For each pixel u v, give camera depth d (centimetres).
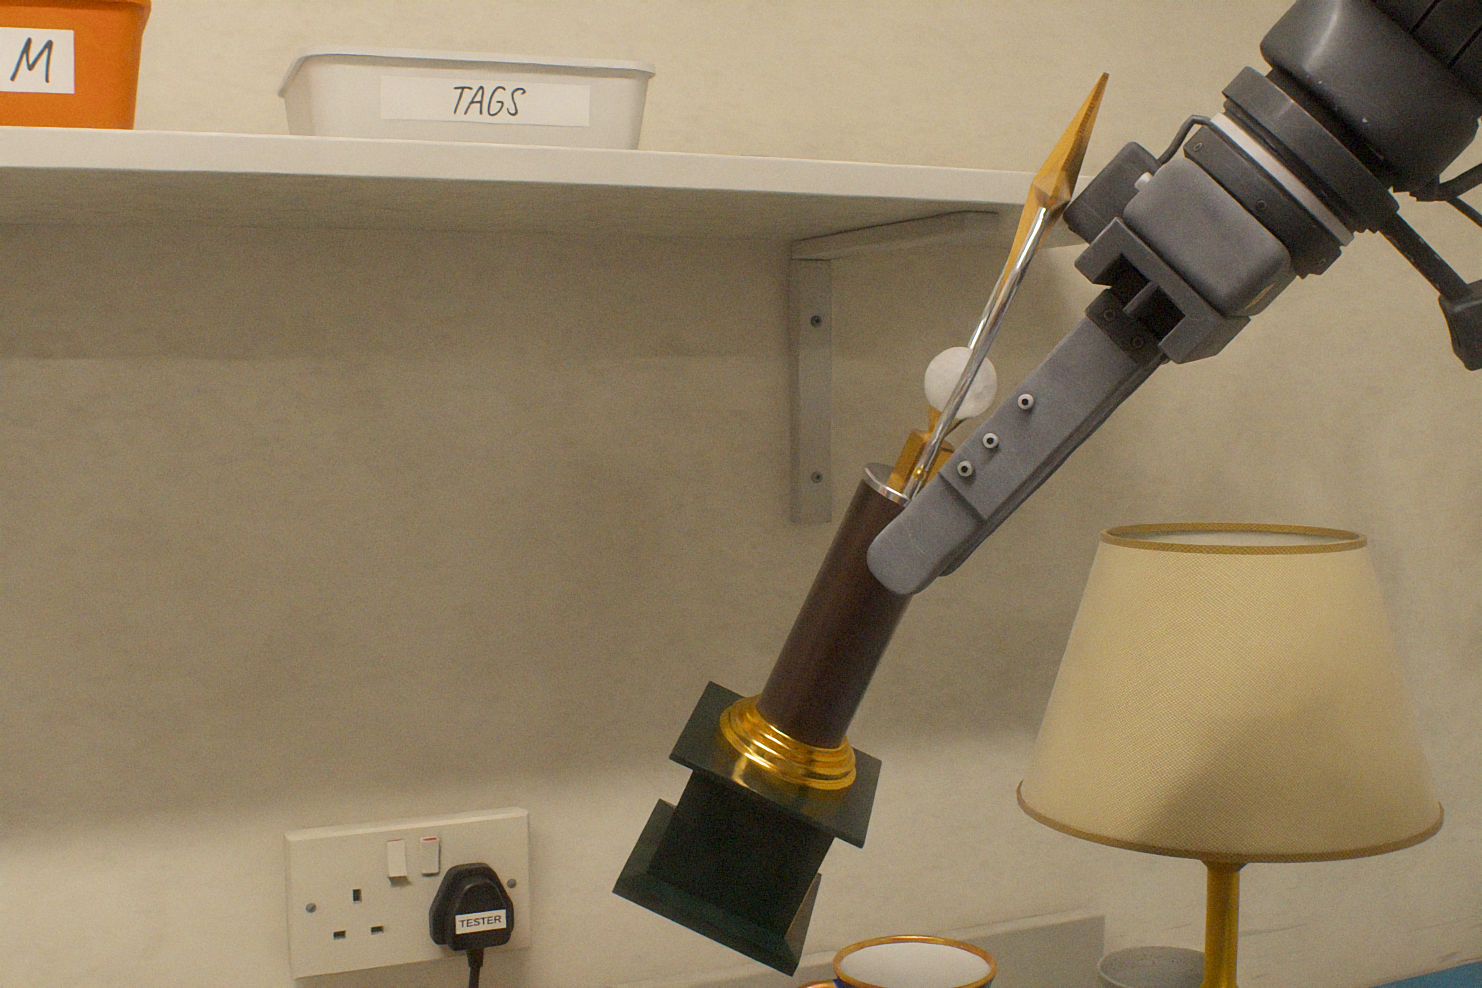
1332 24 51.3
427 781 99.3
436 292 97.5
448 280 97.8
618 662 103.8
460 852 98.2
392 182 72.9
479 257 98.4
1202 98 119.2
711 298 104.6
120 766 92.0
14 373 88.3
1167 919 123.0
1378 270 127.2
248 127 92.5
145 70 90.0
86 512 90.3
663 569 104.6
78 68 72.0
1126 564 81.4
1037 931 115.5
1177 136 55.7
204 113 91.4
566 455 101.5
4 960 90.0
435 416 98.0
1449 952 135.7
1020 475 55.7
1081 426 54.9
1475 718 135.0
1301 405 124.9
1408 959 133.8
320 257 94.6
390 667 97.9
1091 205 55.6
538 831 102.3
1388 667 79.4
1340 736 76.3
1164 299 54.5
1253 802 75.4
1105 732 79.8
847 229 98.1
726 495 106.0
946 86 110.5
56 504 89.7
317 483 95.4
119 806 92.1
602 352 102.0
